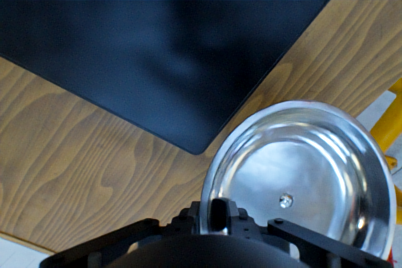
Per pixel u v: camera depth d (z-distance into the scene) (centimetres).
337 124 19.2
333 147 20.6
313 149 20.6
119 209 31.9
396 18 22.8
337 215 20.8
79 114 24.8
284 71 24.4
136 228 12.7
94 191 30.0
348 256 9.6
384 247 18.5
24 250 33.6
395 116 82.5
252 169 19.3
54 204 30.5
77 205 30.9
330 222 20.6
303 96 26.0
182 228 11.3
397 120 82.3
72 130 25.6
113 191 30.3
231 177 18.8
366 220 20.0
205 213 15.5
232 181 18.9
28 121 24.7
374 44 23.9
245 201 19.1
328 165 20.9
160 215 33.1
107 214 32.2
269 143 19.7
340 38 23.3
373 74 25.4
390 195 18.8
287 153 20.1
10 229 32.0
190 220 13.8
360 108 27.4
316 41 23.2
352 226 20.4
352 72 25.1
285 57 23.7
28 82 22.8
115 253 11.1
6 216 30.8
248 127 17.0
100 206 31.3
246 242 5.2
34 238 33.2
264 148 19.6
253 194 19.2
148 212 32.6
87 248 10.5
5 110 23.9
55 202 30.3
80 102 24.2
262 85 25.0
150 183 30.1
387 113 84.8
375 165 19.3
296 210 20.0
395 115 82.5
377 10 22.3
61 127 25.3
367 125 131.2
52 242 33.9
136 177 29.5
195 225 14.9
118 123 25.7
